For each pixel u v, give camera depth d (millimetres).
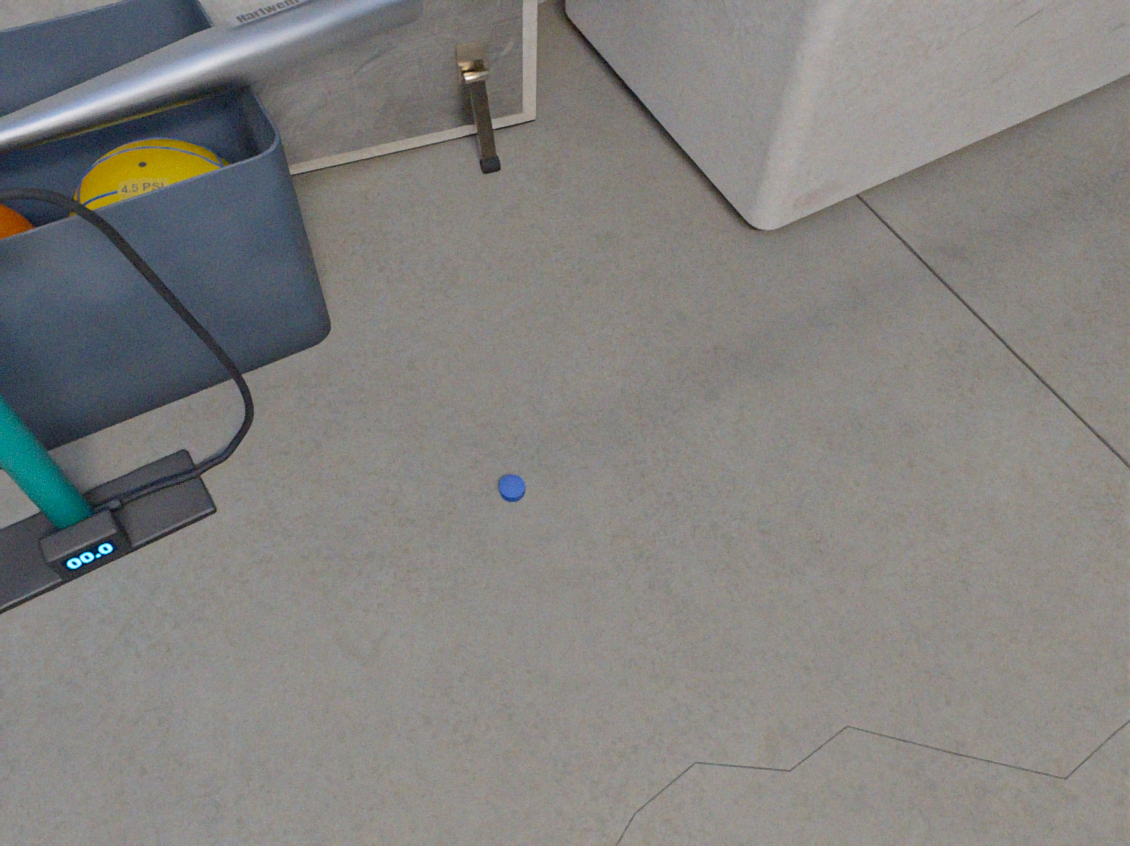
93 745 958
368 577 1055
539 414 1170
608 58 1447
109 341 1041
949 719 995
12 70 1067
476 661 1010
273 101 1245
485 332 1232
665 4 1262
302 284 1118
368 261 1287
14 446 894
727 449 1153
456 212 1337
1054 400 1203
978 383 1213
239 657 1006
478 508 1102
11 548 1049
